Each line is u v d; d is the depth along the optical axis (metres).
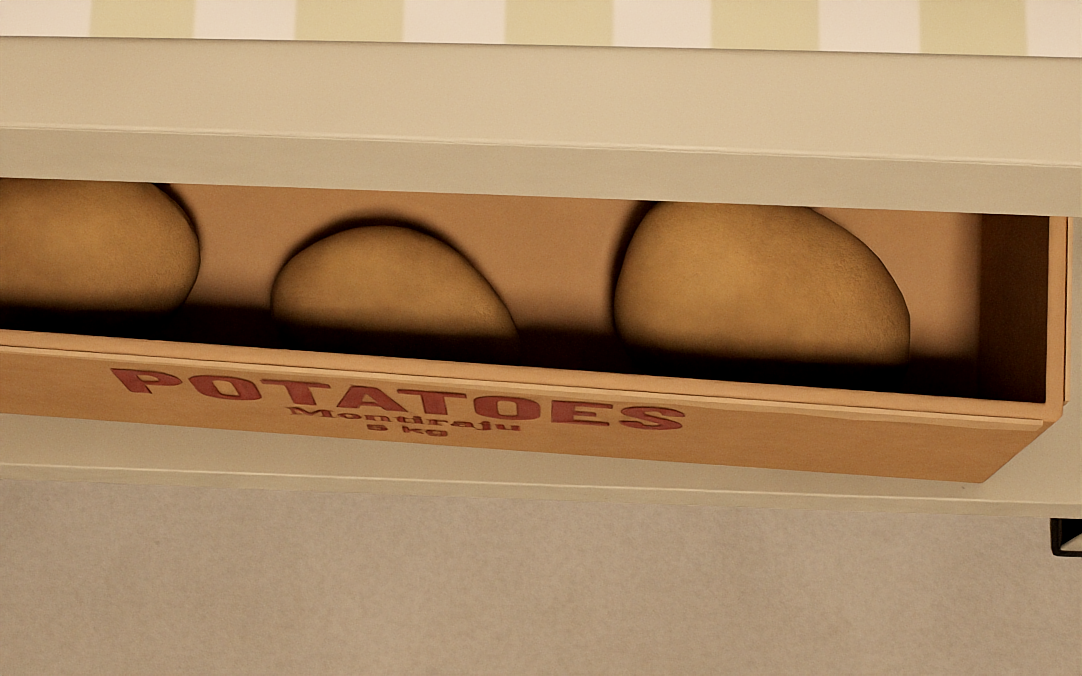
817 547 0.825
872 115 0.380
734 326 0.685
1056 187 0.391
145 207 0.697
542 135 0.378
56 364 0.646
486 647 0.816
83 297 0.690
